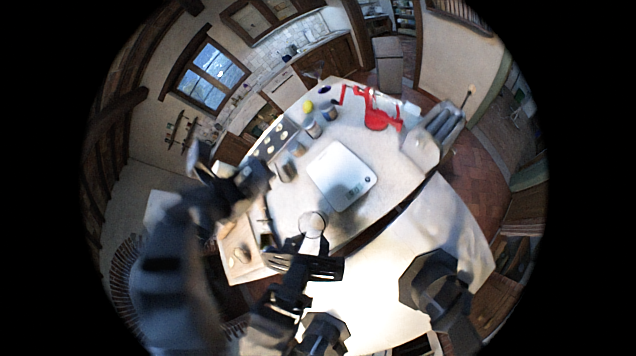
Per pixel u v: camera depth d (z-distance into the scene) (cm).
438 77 53.6
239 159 204.3
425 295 10.9
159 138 91.8
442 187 21.1
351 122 41.5
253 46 90.0
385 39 53.4
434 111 17.3
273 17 50.3
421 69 65.8
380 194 31.3
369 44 99.0
